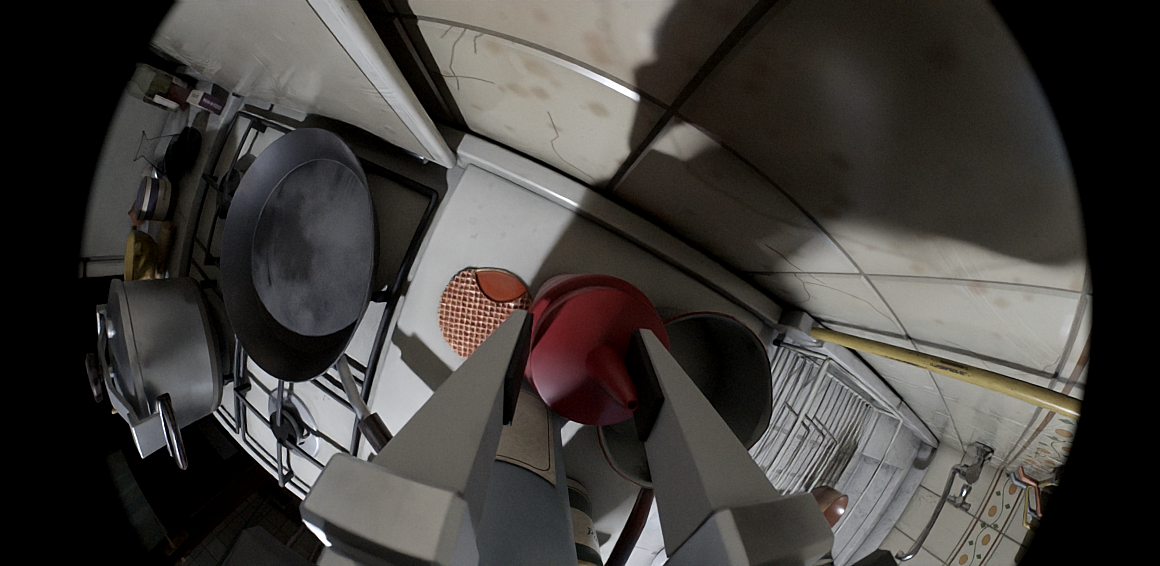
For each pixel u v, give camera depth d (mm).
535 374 92
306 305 229
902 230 79
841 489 618
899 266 98
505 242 256
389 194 268
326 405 276
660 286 277
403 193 271
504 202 253
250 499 889
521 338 73
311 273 227
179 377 123
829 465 366
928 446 430
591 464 286
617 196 244
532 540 91
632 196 228
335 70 95
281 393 235
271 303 220
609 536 300
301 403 268
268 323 221
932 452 406
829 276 164
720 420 54
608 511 295
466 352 254
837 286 168
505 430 162
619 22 72
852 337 199
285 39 60
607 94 116
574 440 281
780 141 89
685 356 283
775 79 64
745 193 140
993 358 65
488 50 108
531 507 109
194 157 165
